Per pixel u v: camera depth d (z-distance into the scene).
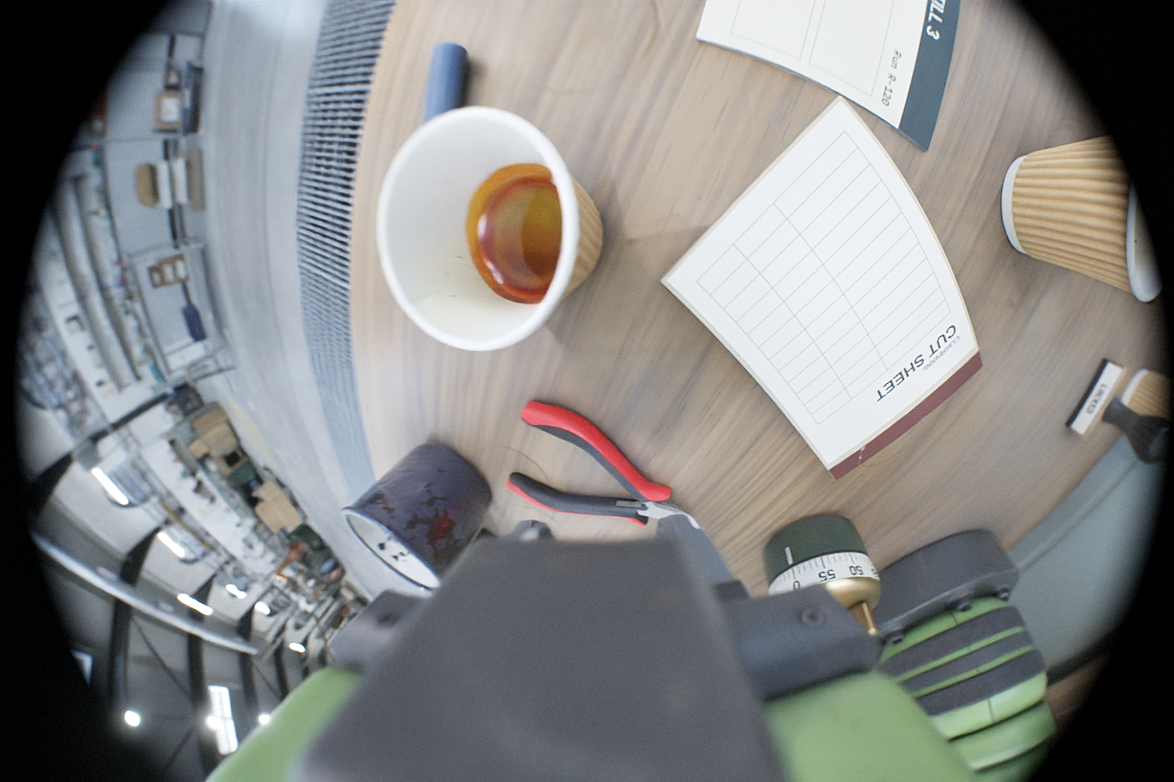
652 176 0.096
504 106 0.090
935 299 0.076
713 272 0.101
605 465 0.157
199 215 1.270
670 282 0.107
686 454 0.155
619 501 0.179
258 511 3.376
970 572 0.101
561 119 0.090
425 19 0.068
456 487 0.181
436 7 0.064
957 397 0.094
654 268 0.114
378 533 0.183
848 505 0.145
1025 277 0.054
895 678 0.112
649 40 0.067
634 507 0.174
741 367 0.124
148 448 2.128
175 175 0.807
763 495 0.156
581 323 0.133
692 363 0.130
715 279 0.102
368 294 0.154
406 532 0.140
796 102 0.066
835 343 0.100
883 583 0.158
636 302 0.122
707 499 0.168
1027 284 0.054
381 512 0.140
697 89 0.074
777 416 0.131
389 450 0.233
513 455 0.189
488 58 0.079
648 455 0.161
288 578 3.922
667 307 0.120
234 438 3.885
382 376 0.187
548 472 0.188
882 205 0.069
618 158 0.095
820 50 0.050
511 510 0.223
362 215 0.128
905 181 0.061
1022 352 0.068
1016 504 0.100
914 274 0.075
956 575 0.108
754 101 0.071
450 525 0.165
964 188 0.054
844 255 0.083
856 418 0.111
